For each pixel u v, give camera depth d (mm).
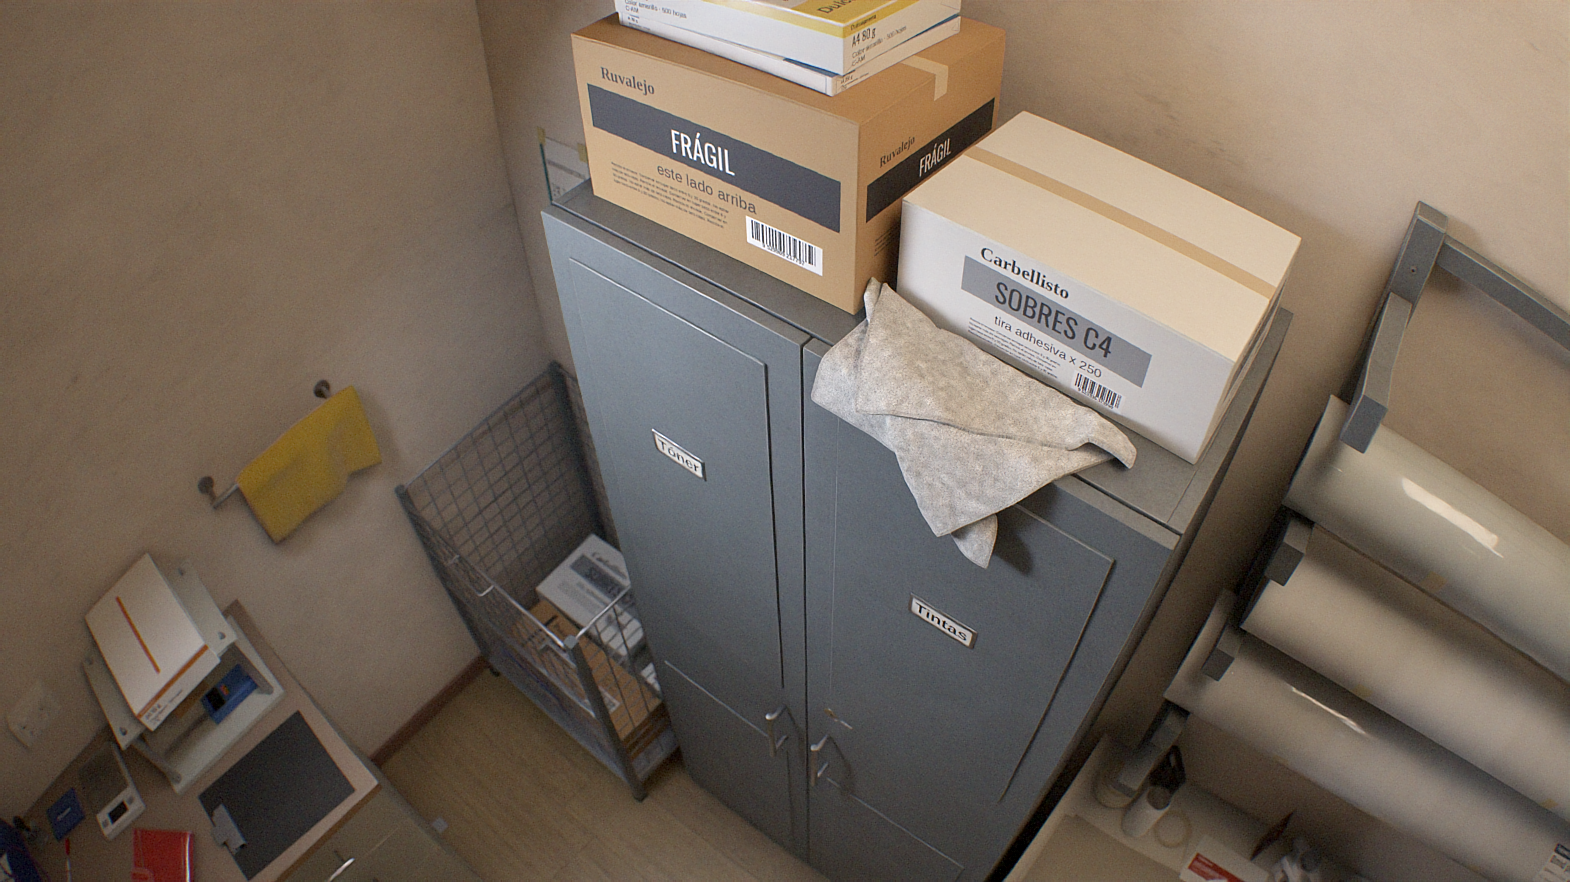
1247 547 1216
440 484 2179
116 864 1267
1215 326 746
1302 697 1045
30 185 987
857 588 1135
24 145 943
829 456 1007
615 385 1227
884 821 1612
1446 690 845
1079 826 1571
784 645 1393
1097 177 897
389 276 1775
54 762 1362
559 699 2195
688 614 1567
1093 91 974
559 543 2701
